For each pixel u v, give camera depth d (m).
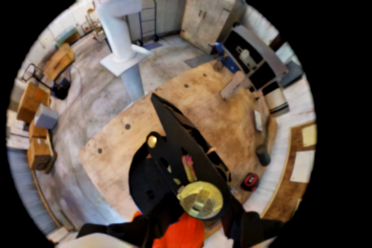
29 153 0.468
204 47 1.406
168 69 1.346
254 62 0.099
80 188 0.955
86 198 0.931
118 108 1.194
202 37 1.206
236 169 0.250
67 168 0.993
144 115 0.270
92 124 1.142
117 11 0.096
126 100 1.219
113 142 0.253
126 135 0.258
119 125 0.262
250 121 0.286
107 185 0.229
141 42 1.324
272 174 0.193
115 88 1.252
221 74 0.320
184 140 0.059
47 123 0.893
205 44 1.318
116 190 0.228
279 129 0.283
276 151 0.241
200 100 0.286
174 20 1.158
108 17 0.104
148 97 0.281
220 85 0.306
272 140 0.278
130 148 0.252
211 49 1.320
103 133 0.256
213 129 0.271
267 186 0.181
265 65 0.075
